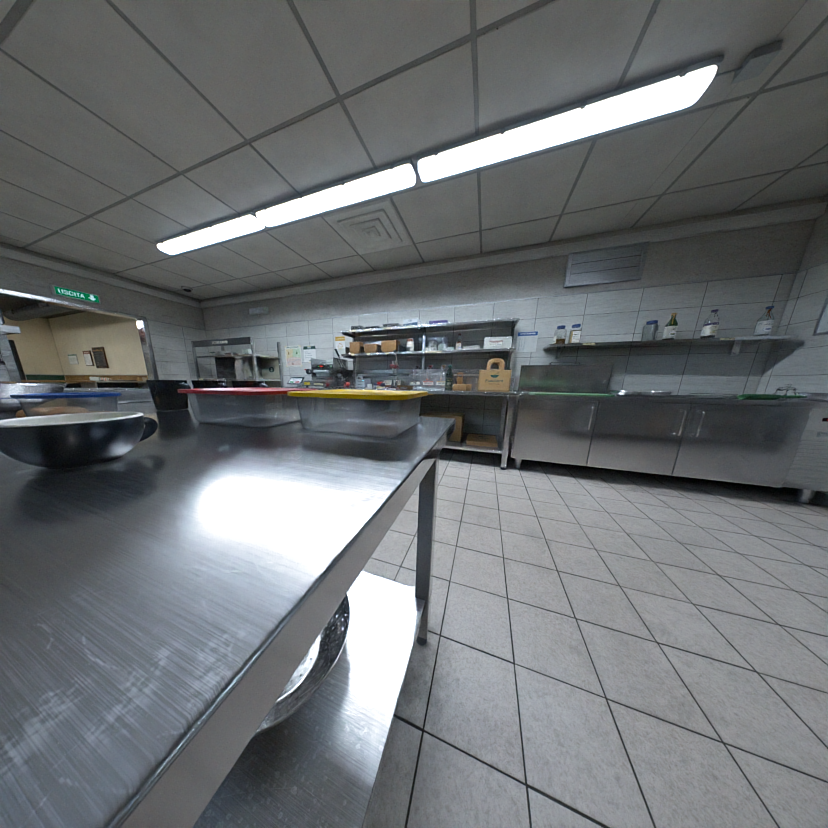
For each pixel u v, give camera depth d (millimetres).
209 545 121
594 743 479
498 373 2031
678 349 1970
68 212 1821
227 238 2019
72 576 101
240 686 68
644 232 1874
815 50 899
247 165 1406
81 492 176
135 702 62
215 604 89
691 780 436
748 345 1830
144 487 185
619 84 1010
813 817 400
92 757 53
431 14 821
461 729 497
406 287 2638
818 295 1559
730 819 397
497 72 972
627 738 487
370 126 1184
